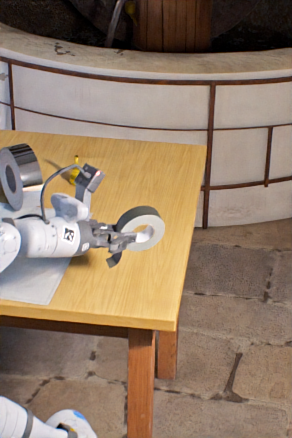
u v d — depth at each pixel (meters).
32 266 2.188
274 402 2.920
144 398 2.214
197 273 3.469
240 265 3.516
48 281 2.141
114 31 4.152
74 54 3.532
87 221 1.985
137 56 3.520
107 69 3.461
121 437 2.788
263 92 3.494
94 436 1.890
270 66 3.481
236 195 3.686
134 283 2.142
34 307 2.065
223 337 3.177
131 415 2.244
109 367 3.034
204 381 2.989
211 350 3.113
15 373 3.007
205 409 2.886
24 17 4.802
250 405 2.906
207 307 3.307
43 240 1.811
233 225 3.744
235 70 3.452
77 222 1.878
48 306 2.067
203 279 3.439
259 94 3.494
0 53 3.600
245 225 3.745
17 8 4.774
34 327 2.164
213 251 3.588
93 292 2.112
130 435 2.274
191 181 2.525
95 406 2.890
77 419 1.909
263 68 3.471
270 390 2.961
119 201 2.434
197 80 3.420
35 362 3.050
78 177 1.883
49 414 2.858
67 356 3.077
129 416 2.246
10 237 1.736
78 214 1.838
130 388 2.204
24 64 3.529
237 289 3.392
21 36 3.663
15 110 3.676
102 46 4.866
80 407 2.886
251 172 3.649
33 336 3.157
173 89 3.452
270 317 3.266
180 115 3.501
